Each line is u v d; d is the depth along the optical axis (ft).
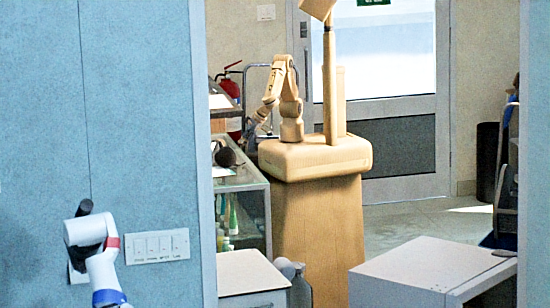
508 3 27.393
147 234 12.448
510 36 27.570
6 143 11.994
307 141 19.153
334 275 19.477
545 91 12.652
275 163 18.856
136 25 12.012
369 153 19.121
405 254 16.149
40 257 12.306
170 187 12.432
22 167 12.076
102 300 10.603
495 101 27.829
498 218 21.248
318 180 19.111
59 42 11.893
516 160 28.248
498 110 27.891
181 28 12.110
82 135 12.132
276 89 18.290
